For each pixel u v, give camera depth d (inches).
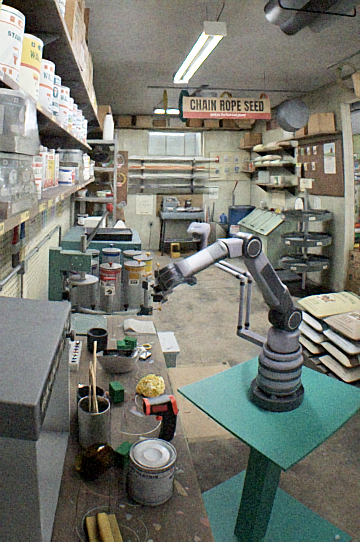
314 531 28.50
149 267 80.13
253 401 36.75
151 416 32.31
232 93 197.54
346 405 32.02
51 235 85.08
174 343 76.20
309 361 82.89
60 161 79.20
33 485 14.11
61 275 61.45
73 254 60.37
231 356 97.29
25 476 14.27
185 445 26.86
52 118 48.66
